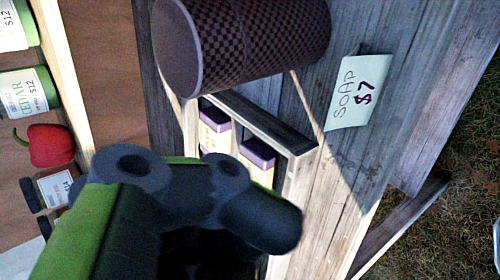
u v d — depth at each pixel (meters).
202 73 0.226
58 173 0.603
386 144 0.297
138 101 0.892
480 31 0.639
